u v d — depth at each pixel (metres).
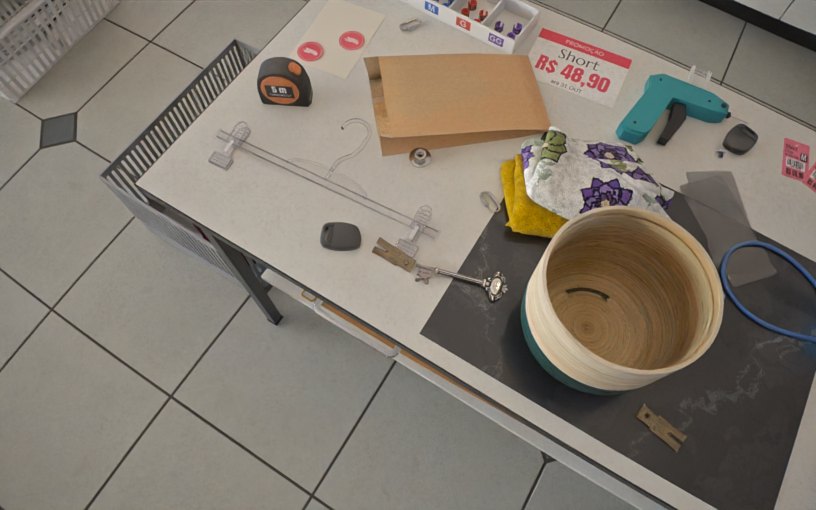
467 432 1.224
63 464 1.192
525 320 0.594
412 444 1.213
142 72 1.658
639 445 0.603
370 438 1.219
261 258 0.699
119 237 1.426
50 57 1.684
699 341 0.512
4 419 1.231
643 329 0.639
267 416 1.239
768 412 0.616
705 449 0.600
